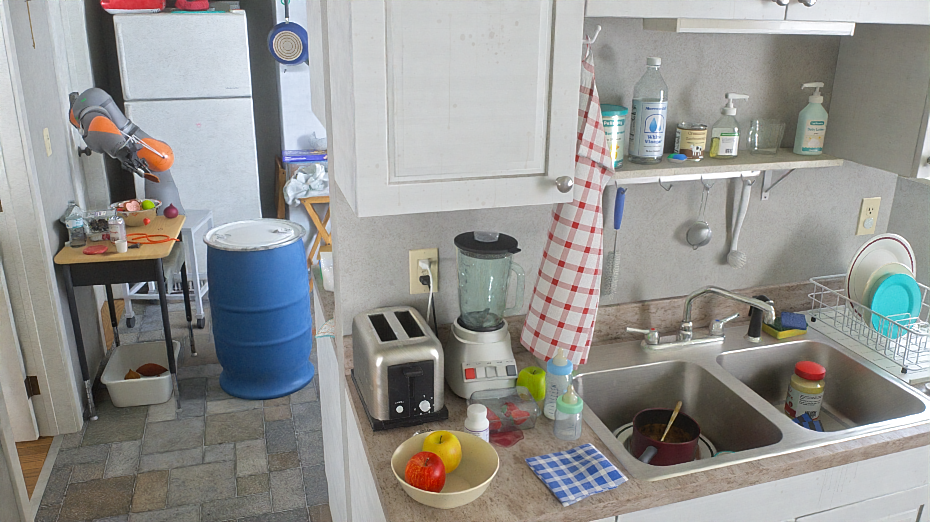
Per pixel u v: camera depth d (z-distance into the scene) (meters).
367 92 1.289
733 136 1.799
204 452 3.020
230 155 4.357
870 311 1.889
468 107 1.354
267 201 5.309
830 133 1.996
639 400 1.884
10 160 2.716
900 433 1.571
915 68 1.716
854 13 1.538
